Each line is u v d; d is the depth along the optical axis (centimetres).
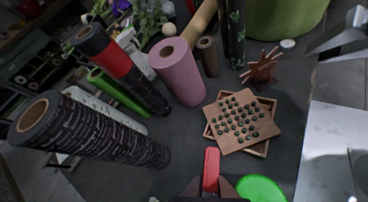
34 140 14.1
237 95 37.3
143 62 49.6
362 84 110.0
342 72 118.8
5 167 193.6
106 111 31.4
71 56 228.9
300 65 40.5
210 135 38.3
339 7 152.2
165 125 44.7
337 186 32.6
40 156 183.0
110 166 43.6
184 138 40.5
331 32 20.3
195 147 38.3
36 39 183.4
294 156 30.7
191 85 36.7
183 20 71.4
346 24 17.6
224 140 32.7
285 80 39.7
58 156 52.3
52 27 232.7
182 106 46.2
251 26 47.4
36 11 179.2
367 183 28.9
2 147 219.6
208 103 43.7
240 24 32.7
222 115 35.9
